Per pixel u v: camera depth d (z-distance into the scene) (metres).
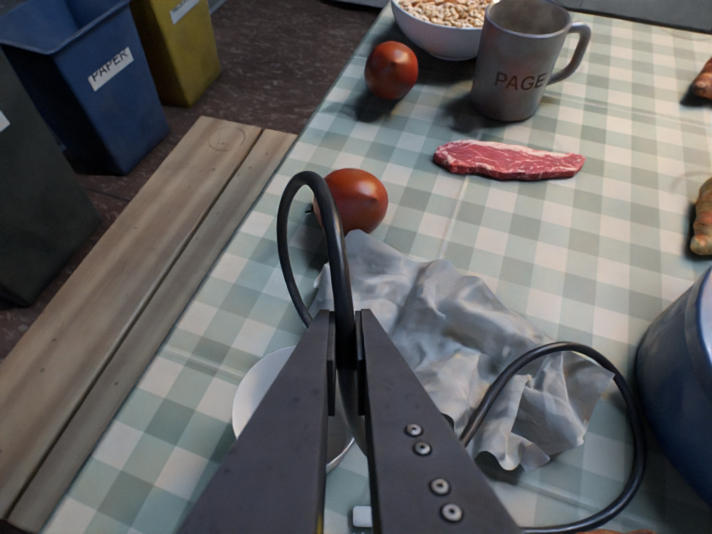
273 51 1.932
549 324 0.340
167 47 1.493
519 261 0.374
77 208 1.273
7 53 1.187
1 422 0.597
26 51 1.145
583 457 0.286
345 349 0.147
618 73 0.528
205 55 1.700
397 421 0.096
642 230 0.392
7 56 1.198
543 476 0.280
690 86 0.512
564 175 0.426
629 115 0.482
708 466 0.254
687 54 0.551
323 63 1.874
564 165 0.426
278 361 0.266
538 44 0.402
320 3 2.174
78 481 0.281
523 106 0.459
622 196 0.415
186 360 0.327
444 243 0.386
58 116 1.350
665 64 0.538
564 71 0.475
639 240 0.385
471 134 0.466
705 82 0.477
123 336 0.675
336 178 0.342
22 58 1.178
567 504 0.271
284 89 1.773
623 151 0.450
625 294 0.355
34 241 1.169
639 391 0.306
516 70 0.425
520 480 0.279
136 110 1.444
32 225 1.149
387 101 0.500
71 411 0.608
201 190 0.839
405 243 0.386
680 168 0.435
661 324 0.305
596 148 0.453
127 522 0.268
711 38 0.572
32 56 1.152
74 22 1.407
